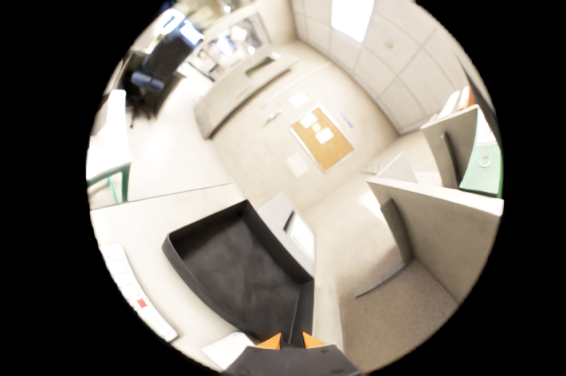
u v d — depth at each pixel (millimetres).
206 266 162
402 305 127
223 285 160
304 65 1750
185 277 98
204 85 3124
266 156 1910
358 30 729
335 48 1337
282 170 1887
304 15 956
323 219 1119
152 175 680
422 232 158
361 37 806
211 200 294
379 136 1665
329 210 1224
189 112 1715
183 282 101
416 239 193
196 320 60
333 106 1738
